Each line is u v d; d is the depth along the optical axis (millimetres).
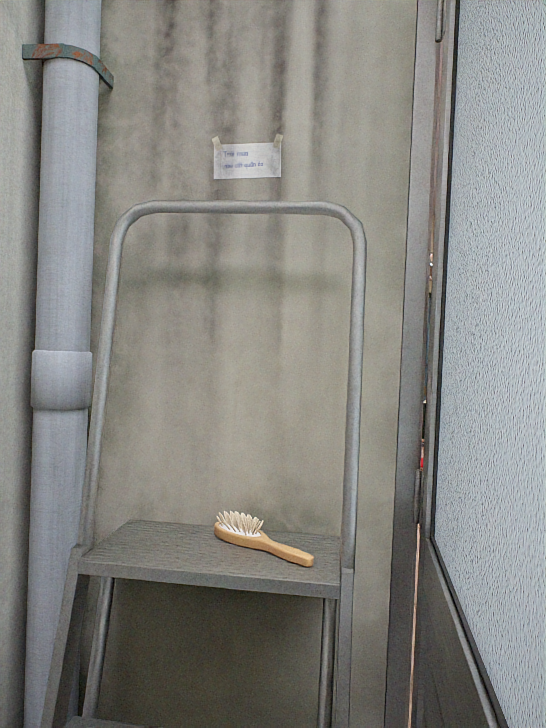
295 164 970
